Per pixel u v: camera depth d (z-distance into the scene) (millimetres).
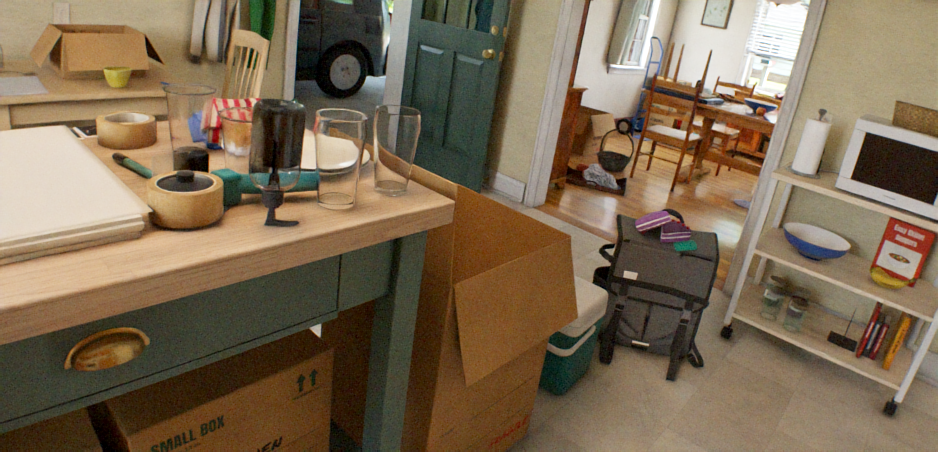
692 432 1783
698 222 3891
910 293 2062
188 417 868
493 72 3353
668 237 2073
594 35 5767
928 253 2240
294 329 848
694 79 7112
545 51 3390
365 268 928
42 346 557
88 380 610
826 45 2408
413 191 992
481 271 1699
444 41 3609
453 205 979
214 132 1031
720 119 4485
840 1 2343
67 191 681
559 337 1806
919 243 2096
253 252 693
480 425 1409
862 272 2205
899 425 1941
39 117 1728
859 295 2444
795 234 2393
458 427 1323
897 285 2049
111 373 632
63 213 624
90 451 740
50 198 653
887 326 2084
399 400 1090
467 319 1147
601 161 4854
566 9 3241
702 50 6994
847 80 2372
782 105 2555
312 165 990
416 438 1267
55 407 584
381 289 976
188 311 696
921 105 2194
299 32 5159
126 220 646
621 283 2113
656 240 2107
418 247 987
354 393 1416
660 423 1805
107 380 630
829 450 1769
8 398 535
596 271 2261
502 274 1240
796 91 2503
